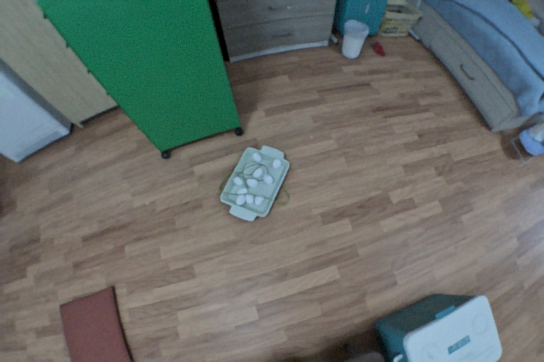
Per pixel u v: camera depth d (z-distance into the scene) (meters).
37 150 1.228
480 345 0.660
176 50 0.671
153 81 0.748
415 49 1.627
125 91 0.729
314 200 1.168
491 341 0.663
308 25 1.334
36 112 0.949
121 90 0.716
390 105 1.391
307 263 1.071
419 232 1.134
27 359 0.792
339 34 1.625
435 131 1.346
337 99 1.383
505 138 1.382
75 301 0.911
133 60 0.631
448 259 1.094
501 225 1.164
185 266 1.043
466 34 1.226
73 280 0.978
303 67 1.469
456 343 0.665
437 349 0.660
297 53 1.519
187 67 0.756
